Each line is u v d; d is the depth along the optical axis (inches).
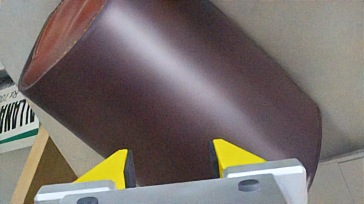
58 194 8.80
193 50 16.03
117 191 8.43
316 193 21.51
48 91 15.28
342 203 21.63
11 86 45.18
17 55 20.43
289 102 17.88
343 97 19.75
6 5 19.38
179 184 8.45
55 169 33.58
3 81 46.39
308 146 17.64
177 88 15.60
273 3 18.22
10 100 43.88
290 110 17.73
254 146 16.53
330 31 18.49
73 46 14.70
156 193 8.20
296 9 18.23
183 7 16.40
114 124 15.67
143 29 15.30
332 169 20.81
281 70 18.68
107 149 16.19
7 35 20.02
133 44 15.13
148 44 15.31
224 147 11.30
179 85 15.63
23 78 16.30
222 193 7.94
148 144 15.90
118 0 15.07
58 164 33.92
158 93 15.43
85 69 14.91
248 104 16.66
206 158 16.12
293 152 17.20
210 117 15.98
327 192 21.42
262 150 16.64
